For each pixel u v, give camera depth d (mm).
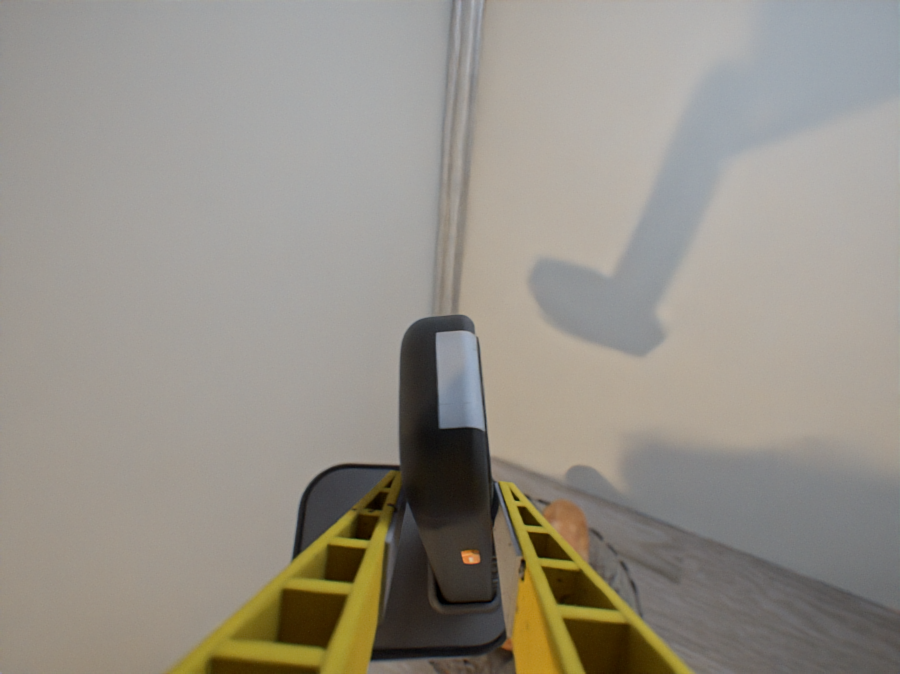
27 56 247
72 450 317
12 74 244
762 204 514
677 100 518
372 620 77
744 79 485
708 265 559
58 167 271
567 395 705
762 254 530
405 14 499
